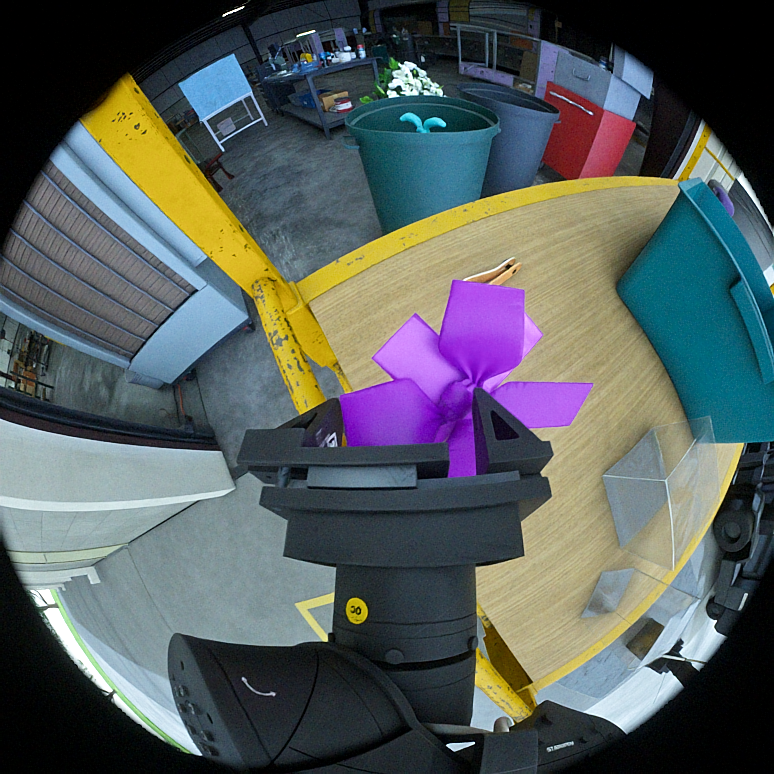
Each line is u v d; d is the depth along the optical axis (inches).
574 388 6.37
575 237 12.02
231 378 50.86
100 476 17.33
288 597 40.20
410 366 6.28
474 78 85.99
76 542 20.22
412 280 12.38
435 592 2.64
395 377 6.32
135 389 55.69
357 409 5.62
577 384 6.35
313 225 57.25
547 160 47.37
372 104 24.25
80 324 18.95
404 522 3.12
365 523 3.18
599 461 9.58
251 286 9.88
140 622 38.95
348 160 63.44
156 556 44.48
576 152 36.34
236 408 49.29
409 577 2.75
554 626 7.94
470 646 2.26
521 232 12.40
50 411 11.85
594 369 10.44
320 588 40.21
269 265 10.02
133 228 16.31
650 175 37.67
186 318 35.27
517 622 8.40
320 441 4.65
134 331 29.61
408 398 5.87
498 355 5.43
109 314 23.01
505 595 8.89
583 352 10.68
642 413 9.60
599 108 17.55
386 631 2.30
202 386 51.63
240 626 38.94
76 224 8.38
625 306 10.80
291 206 60.59
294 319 13.27
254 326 51.93
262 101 123.45
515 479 3.38
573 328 10.97
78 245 10.66
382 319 12.11
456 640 2.27
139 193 13.93
